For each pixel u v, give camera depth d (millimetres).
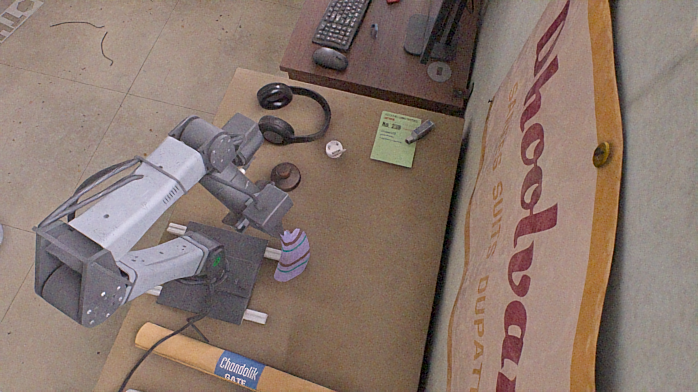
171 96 2074
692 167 257
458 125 1045
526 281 440
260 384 774
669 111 292
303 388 773
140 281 563
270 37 2226
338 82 1239
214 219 940
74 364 1607
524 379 378
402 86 1218
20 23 2227
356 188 975
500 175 628
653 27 338
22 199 1856
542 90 523
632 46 364
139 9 2282
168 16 2267
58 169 1914
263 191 641
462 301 656
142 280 566
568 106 447
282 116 1045
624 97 356
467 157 1003
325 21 1288
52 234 464
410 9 1331
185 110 2045
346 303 876
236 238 897
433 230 940
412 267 907
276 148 1011
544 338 365
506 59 844
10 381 1581
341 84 1245
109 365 823
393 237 932
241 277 856
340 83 1241
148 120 2020
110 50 2174
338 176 986
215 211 947
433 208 960
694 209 247
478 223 698
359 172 991
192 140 564
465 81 1229
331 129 1034
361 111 1055
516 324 442
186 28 2238
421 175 991
